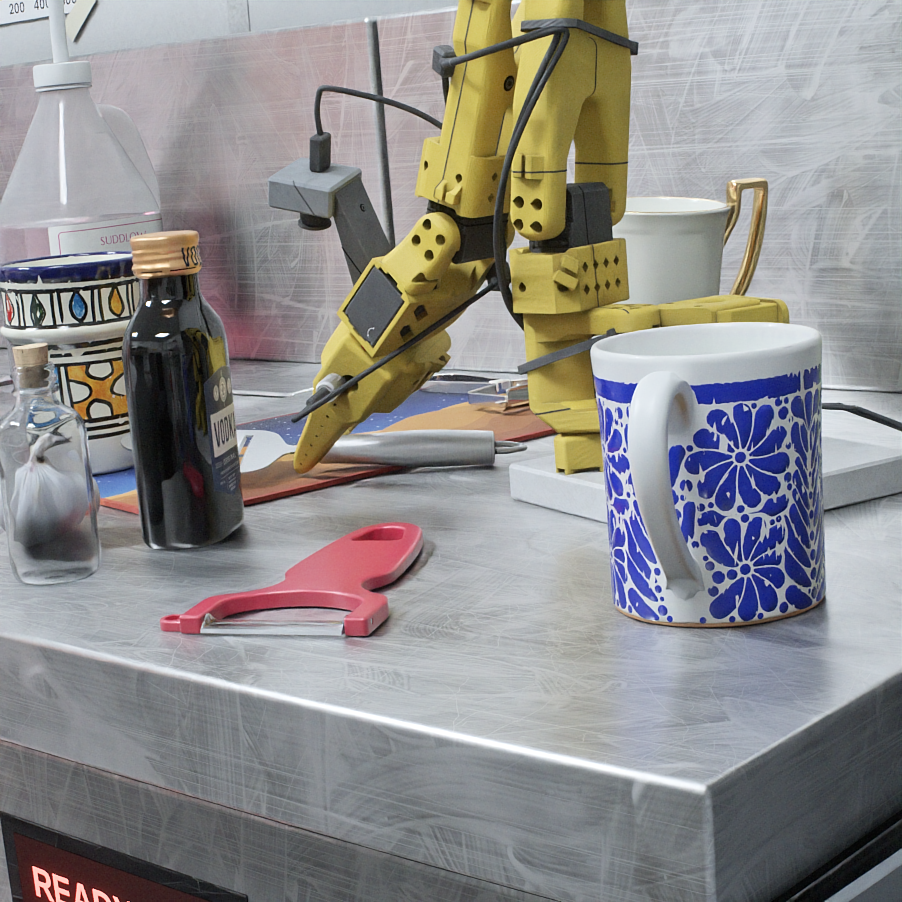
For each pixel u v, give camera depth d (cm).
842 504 82.0
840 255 109.8
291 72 137.0
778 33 109.6
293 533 85.9
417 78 129.0
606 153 84.5
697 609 65.8
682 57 114.4
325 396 87.5
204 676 65.2
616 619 68.0
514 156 81.3
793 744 54.5
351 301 89.1
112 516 92.6
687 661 62.4
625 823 53.3
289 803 63.1
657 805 52.4
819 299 111.3
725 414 64.2
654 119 116.7
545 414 85.1
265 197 141.3
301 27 135.5
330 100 134.9
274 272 142.2
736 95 112.4
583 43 80.9
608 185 84.8
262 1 144.8
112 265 99.6
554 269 82.3
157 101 147.4
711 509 65.0
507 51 82.7
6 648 72.9
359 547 78.7
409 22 128.5
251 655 67.1
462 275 90.3
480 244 87.6
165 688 66.5
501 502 88.8
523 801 55.8
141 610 74.5
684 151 115.7
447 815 58.1
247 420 118.1
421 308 88.7
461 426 108.0
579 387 85.2
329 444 93.6
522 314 85.7
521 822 56.1
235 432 87.1
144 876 73.6
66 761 76.0
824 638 63.6
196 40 143.3
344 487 95.2
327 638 68.6
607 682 60.9
